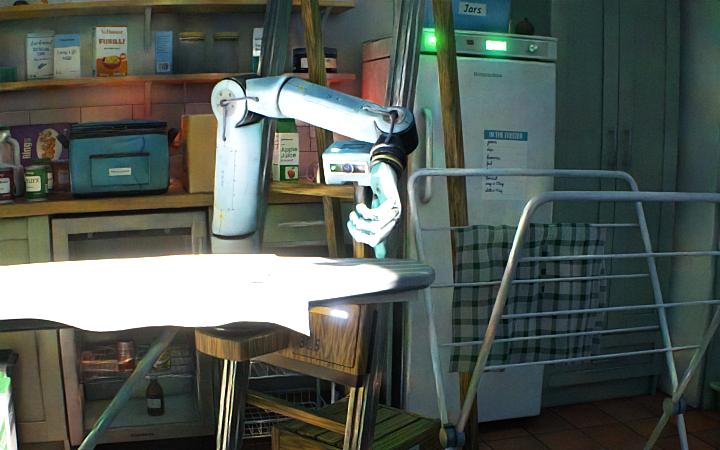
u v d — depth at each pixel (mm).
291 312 1197
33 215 2390
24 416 2552
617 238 3094
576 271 1743
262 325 1835
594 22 2862
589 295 1770
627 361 3255
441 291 2795
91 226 2473
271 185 2043
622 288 3154
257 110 1595
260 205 2032
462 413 1485
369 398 1799
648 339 3251
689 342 3203
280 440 2150
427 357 2839
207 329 1847
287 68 3085
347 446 1820
